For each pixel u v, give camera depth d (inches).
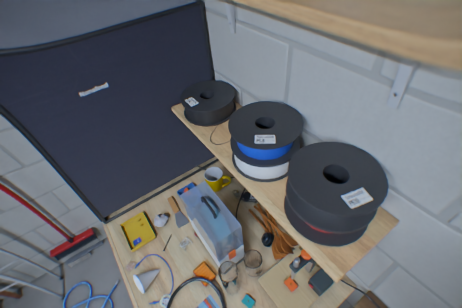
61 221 67.21
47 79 27.96
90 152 35.78
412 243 23.52
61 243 71.27
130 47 31.11
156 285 37.26
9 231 60.82
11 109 27.78
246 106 28.86
